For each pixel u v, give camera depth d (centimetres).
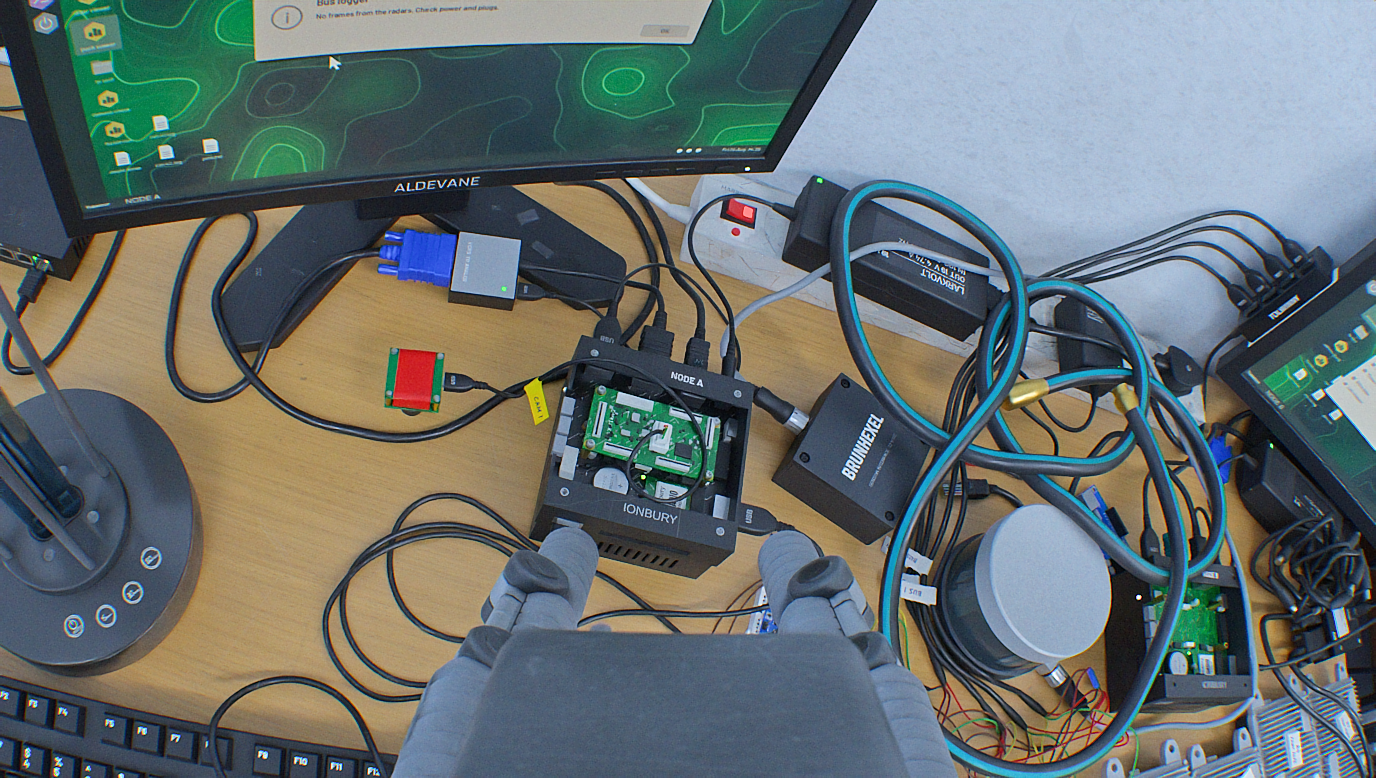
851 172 68.5
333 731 43.4
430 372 50.4
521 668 6.9
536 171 50.1
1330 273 59.2
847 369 64.9
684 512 48.6
